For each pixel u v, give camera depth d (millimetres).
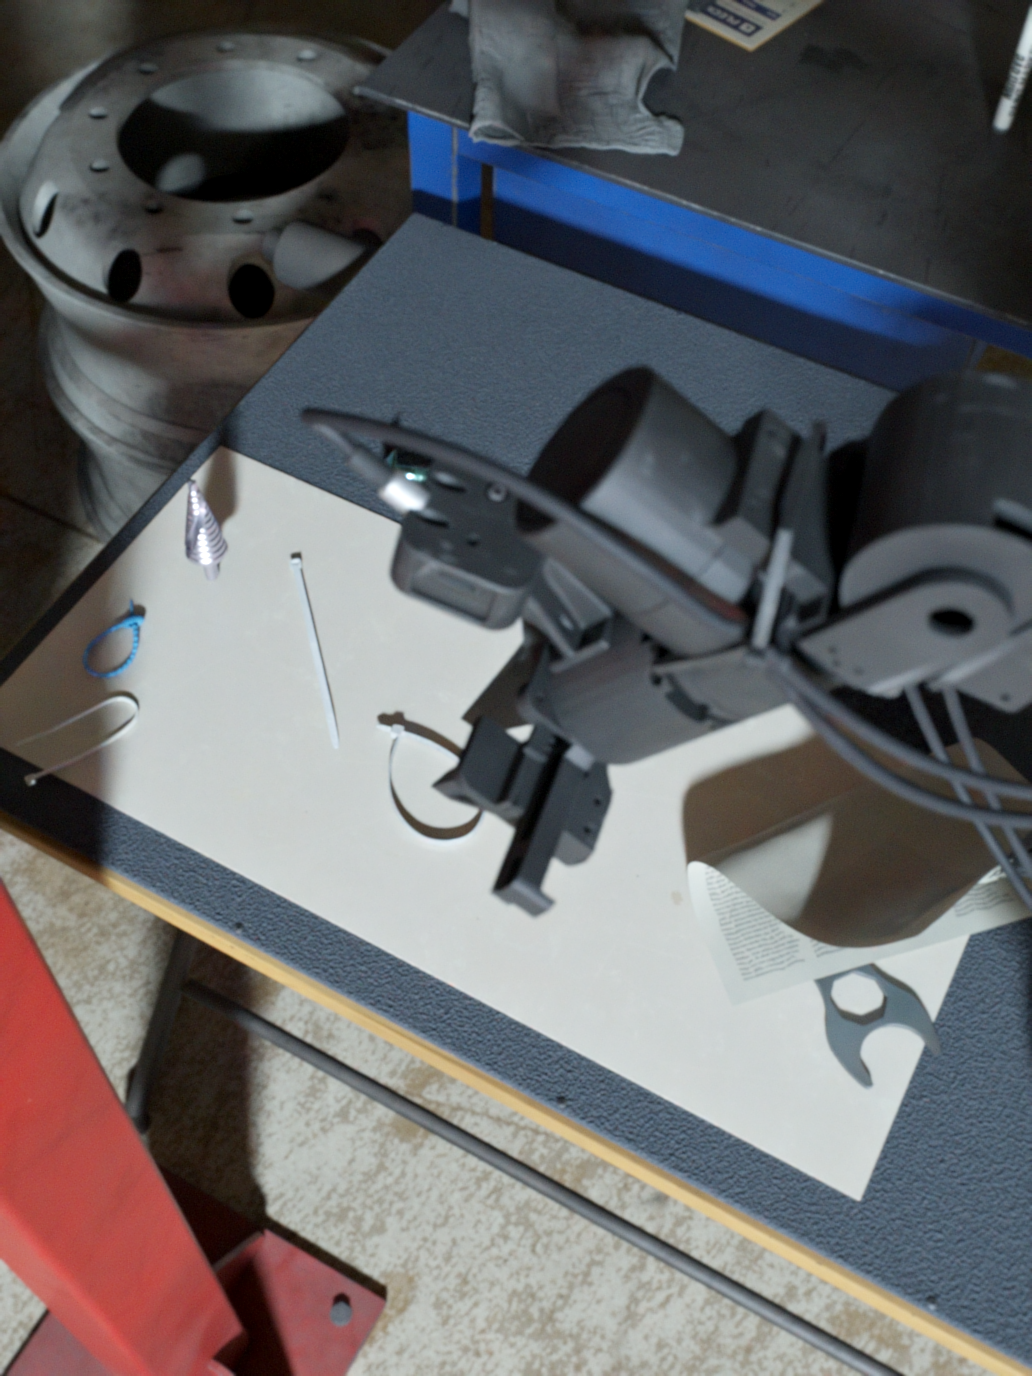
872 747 1013
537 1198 1657
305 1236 1631
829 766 1004
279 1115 1706
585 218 1402
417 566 491
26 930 767
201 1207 1635
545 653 532
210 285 1715
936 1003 910
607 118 1272
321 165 2151
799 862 912
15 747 1004
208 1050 1748
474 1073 889
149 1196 1094
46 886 1864
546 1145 1691
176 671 1041
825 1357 1569
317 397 1194
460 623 1067
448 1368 1558
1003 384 416
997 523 398
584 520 418
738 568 437
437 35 1346
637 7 1361
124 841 967
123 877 959
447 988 913
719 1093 877
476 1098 1720
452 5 1331
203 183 2186
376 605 1076
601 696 509
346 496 1136
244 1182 1663
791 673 435
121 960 1810
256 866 956
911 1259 827
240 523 1117
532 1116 885
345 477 1147
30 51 2857
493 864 959
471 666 1046
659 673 479
